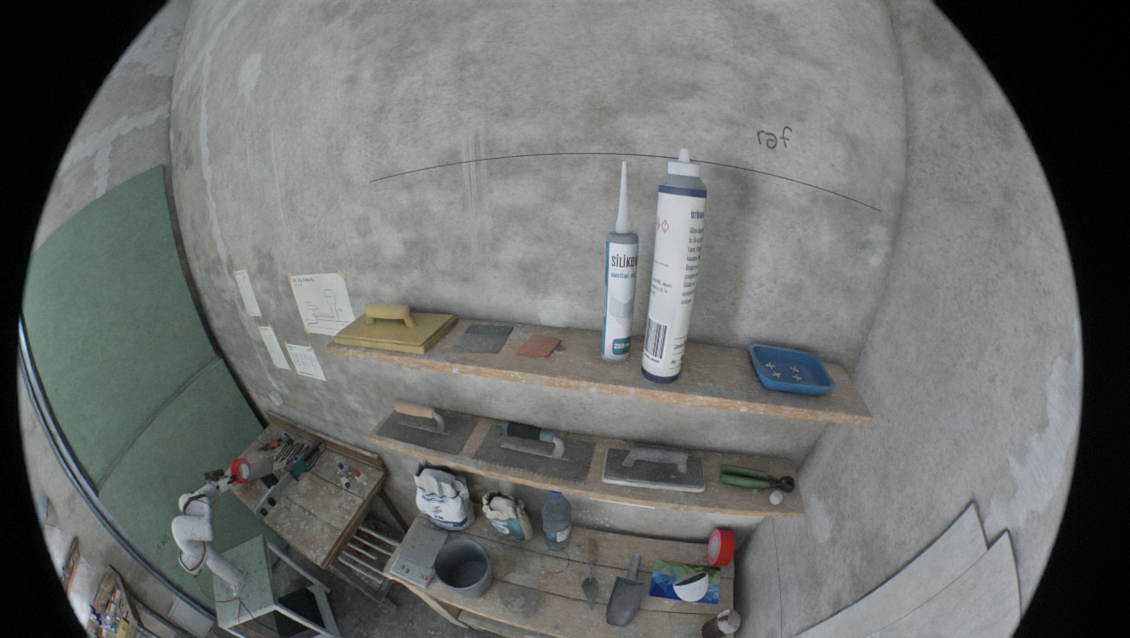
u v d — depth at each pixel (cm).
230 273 91.4
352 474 124.4
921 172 22.4
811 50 22.8
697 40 30.1
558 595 88.4
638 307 61.1
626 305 50.1
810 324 51.6
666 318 44.7
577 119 44.2
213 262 91.8
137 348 71.6
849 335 49.3
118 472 49.2
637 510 97.9
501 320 71.1
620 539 103.3
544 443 81.5
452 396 89.5
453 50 39.2
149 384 80.7
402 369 89.3
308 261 76.2
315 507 108.1
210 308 113.9
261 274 85.5
